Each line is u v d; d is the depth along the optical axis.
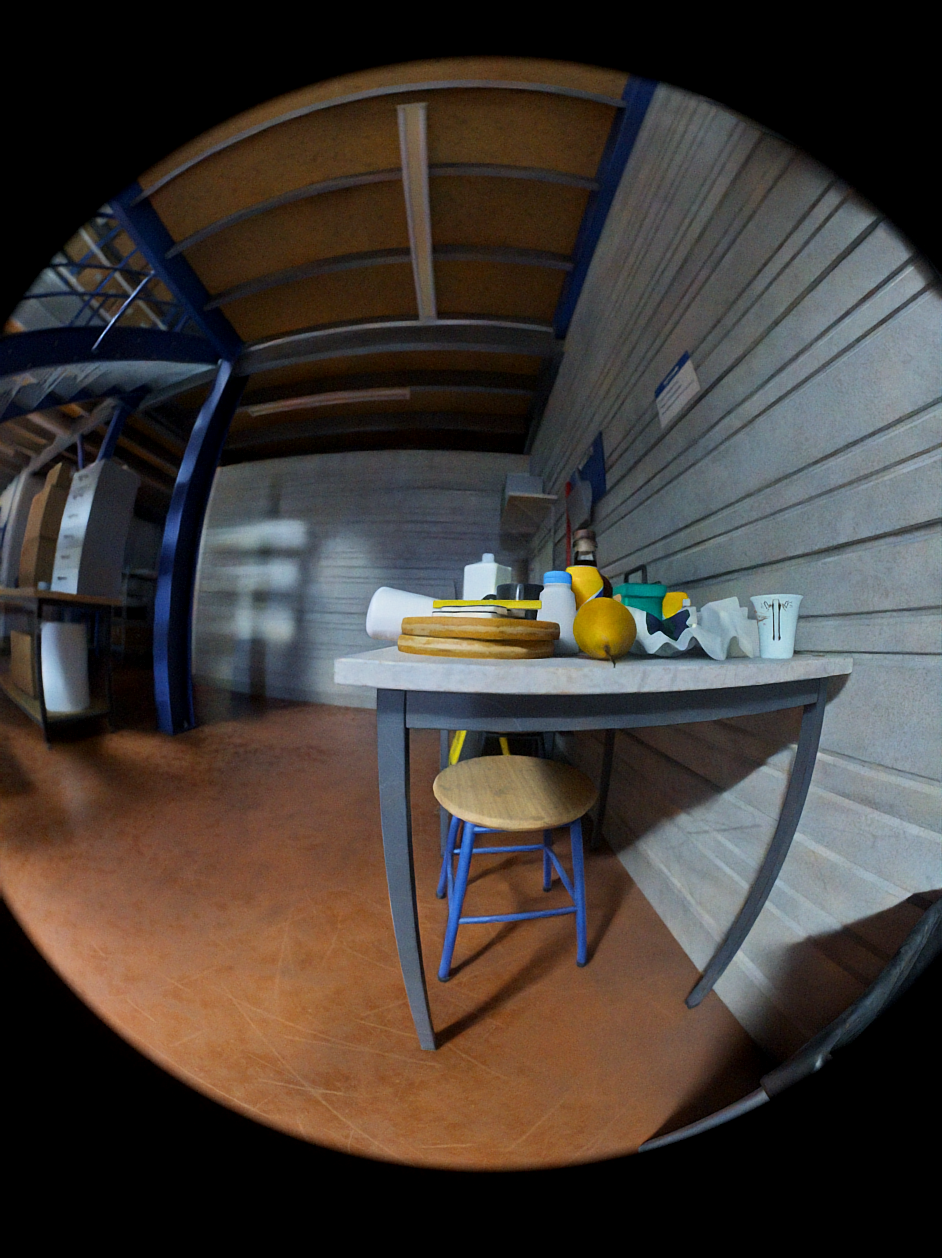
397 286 1.467
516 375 2.431
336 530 3.117
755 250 0.252
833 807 0.269
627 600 0.747
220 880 0.568
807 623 0.395
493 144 0.436
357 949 0.491
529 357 2.219
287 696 2.997
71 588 0.904
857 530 0.283
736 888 0.401
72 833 0.330
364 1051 0.199
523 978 0.448
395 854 0.264
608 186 0.573
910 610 0.200
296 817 1.047
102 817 0.512
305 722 2.334
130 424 2.031
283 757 1.605
